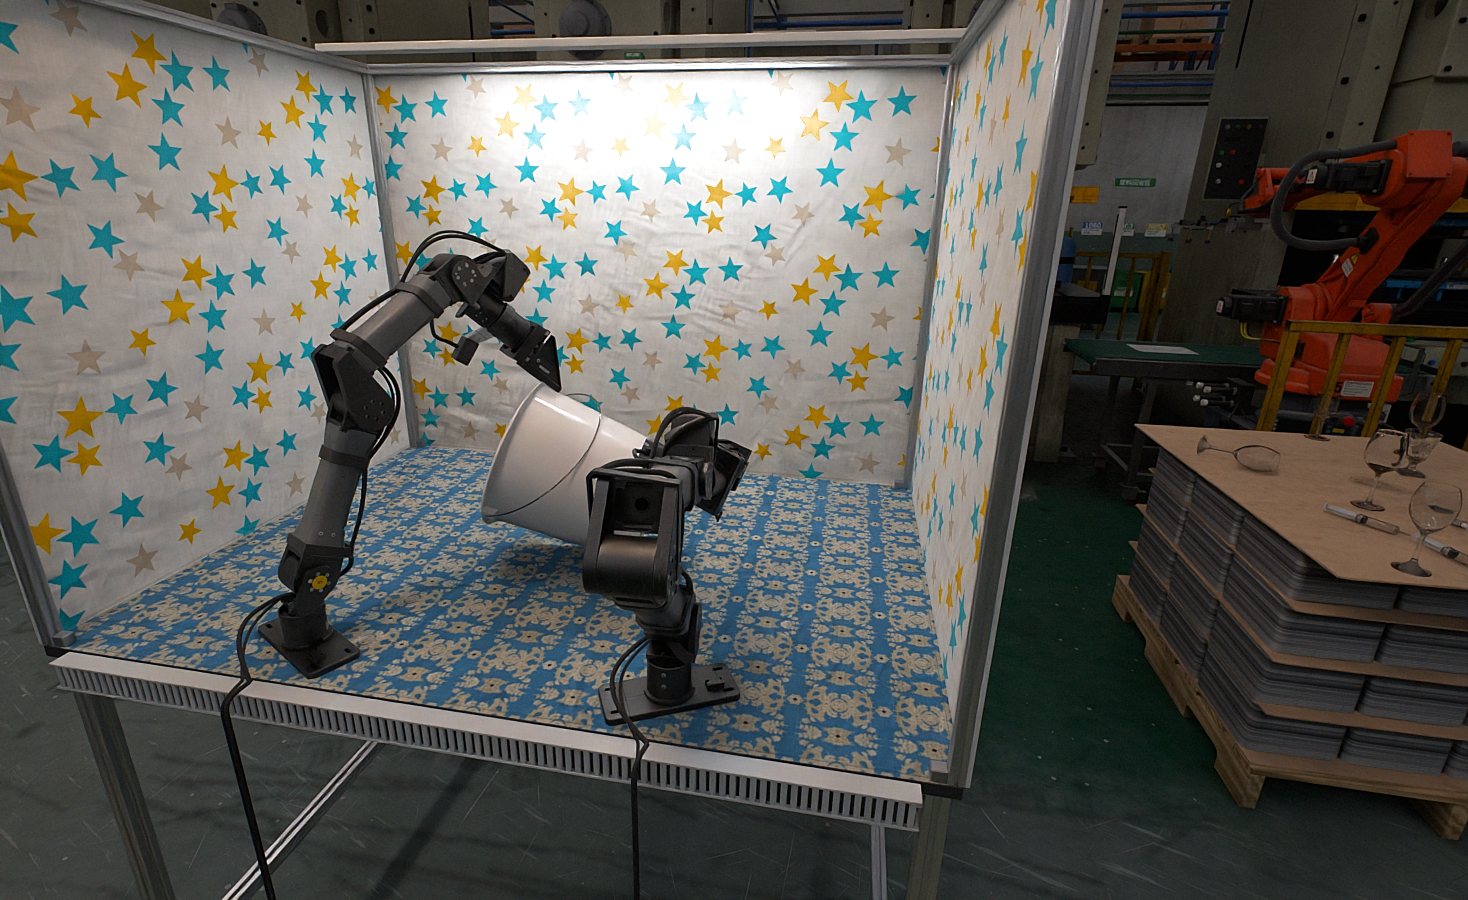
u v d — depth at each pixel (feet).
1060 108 1.967
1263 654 6.268
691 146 5.145
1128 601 9.122
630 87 5.096
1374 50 12.574
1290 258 16.234
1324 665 5.967
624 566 2.270
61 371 3.480
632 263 5.499
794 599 4.014
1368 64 12.652
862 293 5.244
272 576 4.156
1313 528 6.084
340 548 3.442
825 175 5.036
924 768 2.826
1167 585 8.225
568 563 4.365
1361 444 8.316
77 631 3.605
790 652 3.540
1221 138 15.320
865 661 3.481
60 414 3.490
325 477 3.378
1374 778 6.157
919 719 3.095
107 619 3.711
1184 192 35.898
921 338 5.203
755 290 5.385
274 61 4.581
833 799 2.752
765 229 5.230
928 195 4.950
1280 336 10.660
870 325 5.306
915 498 5.211
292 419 4.964
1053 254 2.088
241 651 3.275
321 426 5.246
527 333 3.956
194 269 4.139
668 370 5.720
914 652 3.558
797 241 5.214
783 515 5.089
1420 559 5.572
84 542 3.649
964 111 4.215
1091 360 12.436
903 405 5.449
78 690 3.393
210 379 4.299
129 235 3.754
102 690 3.379
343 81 5.196
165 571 4.106
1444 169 8.420
